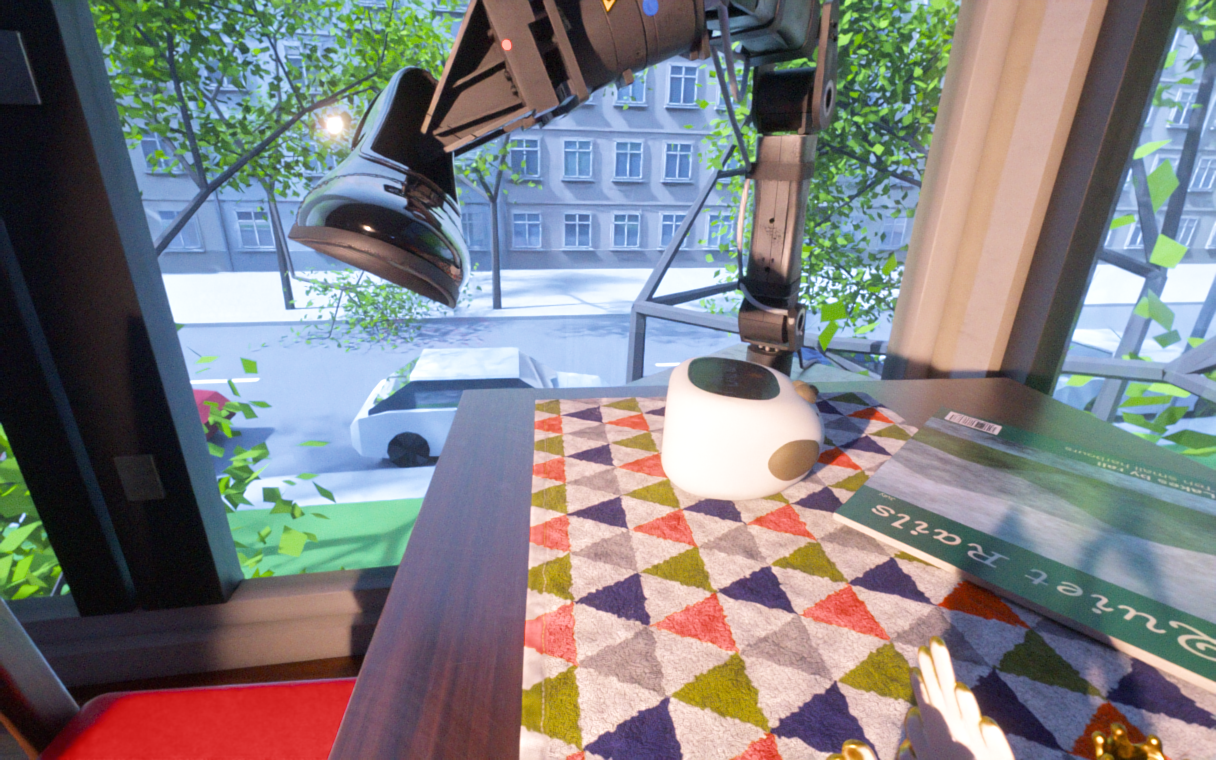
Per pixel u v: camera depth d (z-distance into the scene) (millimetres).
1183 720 244
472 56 313
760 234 664
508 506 397
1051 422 553
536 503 394
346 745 230
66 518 965
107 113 811
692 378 408
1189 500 409
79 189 796
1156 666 269
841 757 147
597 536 359
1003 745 160
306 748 479
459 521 379
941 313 1110
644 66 367
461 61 313
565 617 293
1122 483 430
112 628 1061
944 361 1113
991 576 319
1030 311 948
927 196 1064
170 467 963
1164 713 247
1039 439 500
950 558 333
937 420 530
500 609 303
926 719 181
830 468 449
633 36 338
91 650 1039
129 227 848
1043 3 879
